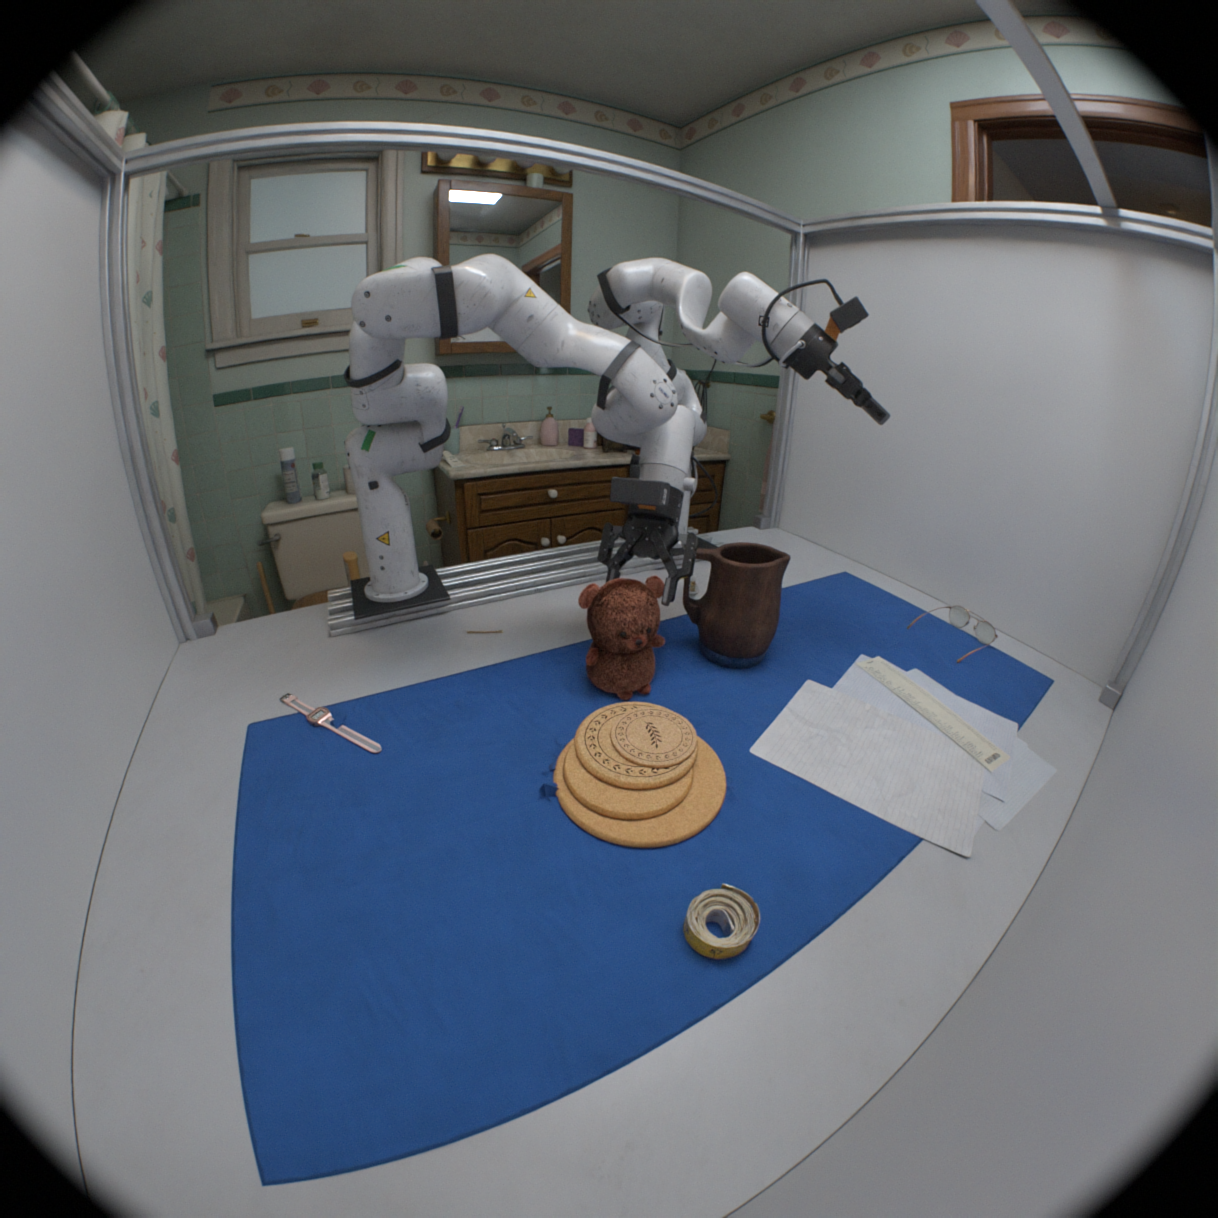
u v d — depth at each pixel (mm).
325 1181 162
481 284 458
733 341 666
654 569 1090
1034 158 1006
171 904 325
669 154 1623
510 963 341
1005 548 831
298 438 1552
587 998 317
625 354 543
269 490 1577
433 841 447
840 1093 234
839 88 925
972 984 282
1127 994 73
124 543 564
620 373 549
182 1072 196
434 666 726
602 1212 172
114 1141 113
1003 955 268
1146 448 519
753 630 693
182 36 436
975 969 300
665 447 651
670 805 481
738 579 672
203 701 604
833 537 1251
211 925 320
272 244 1223
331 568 1640
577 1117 233
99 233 377
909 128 826
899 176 933
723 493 2048
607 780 501
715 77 1154
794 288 553
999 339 715
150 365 905
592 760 522
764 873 422
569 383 1964
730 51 975
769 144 1252
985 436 811
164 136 764
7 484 276
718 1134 219
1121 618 626
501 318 532
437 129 571
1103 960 107
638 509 657
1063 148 835
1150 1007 56
